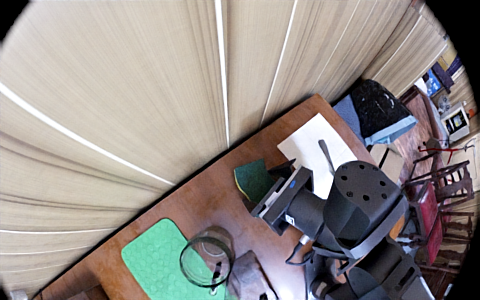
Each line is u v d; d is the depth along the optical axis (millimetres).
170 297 267
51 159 87
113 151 145
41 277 190
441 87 1042
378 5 135
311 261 280
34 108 50
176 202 329
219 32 107
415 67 383
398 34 352
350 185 114
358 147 348
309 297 250
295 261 286
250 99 244
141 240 304
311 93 428
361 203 98
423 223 620
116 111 111
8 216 57
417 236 690
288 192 209
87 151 117
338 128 364
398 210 87
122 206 260
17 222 73
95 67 70
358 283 109
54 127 74
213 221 317
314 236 172
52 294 231
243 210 321
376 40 348
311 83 351
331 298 165
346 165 132
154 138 177
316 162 341
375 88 619
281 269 283
